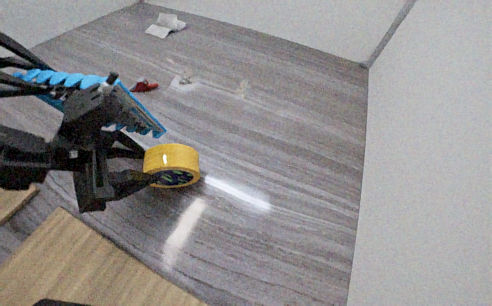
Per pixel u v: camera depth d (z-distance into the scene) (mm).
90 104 165
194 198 347
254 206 349
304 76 606
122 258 269
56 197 319
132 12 804
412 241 209
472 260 142
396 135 339
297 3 625
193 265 284
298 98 538
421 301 167
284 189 374
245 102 508
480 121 184
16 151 154
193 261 287
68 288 239
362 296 246
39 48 591
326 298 272
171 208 332
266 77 582
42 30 599
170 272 275
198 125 448
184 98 497
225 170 387
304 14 645
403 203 251
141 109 264
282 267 294
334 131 477
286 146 435
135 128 338
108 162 371
